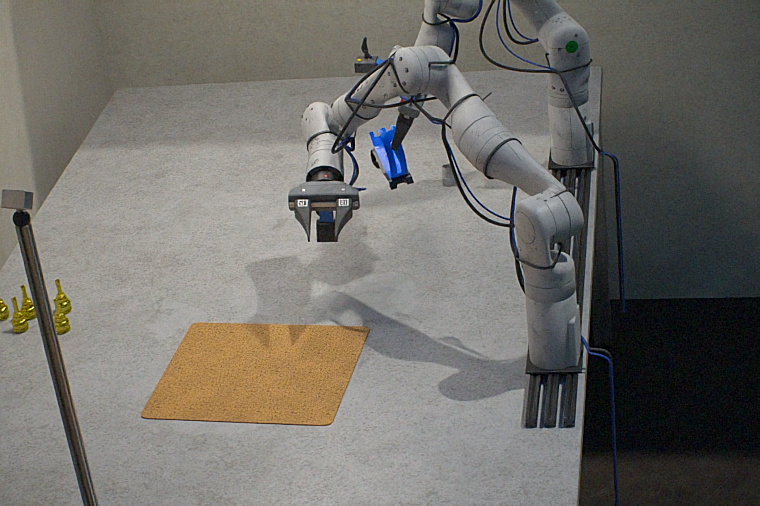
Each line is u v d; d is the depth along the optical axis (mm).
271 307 3411
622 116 4609
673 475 4151
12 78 4094
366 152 3987
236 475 2925
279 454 2966
